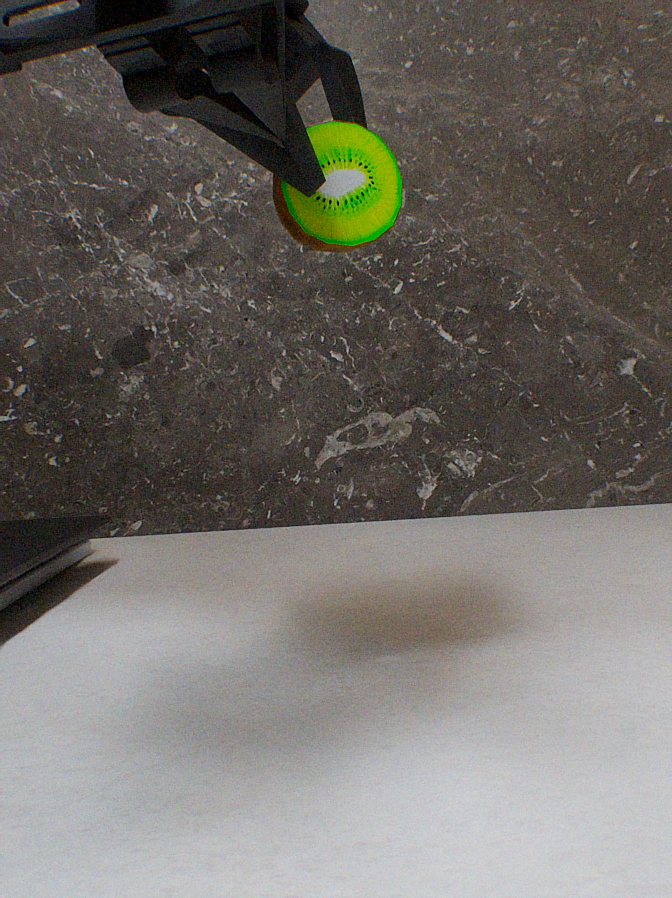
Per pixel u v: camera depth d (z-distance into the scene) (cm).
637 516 113.1
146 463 121.8
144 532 122.3
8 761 52.0
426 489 121.4
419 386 120.7
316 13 118.6
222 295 120.6
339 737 52.3
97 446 121.8
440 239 119.7
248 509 121.9
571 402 120.5
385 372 120.7
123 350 121.1
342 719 54.9
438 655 65.5
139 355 121.1
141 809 45.2
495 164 119.1
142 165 119.9
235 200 119.9
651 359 120.1
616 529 106.0
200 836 42.2
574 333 120.1
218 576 95.2
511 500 121.3
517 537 105.1
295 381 121.0
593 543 99.3
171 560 104.9
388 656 66.0
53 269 120.8
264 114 55.3
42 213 120.4
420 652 66.5
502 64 118.5
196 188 119.9
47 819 44.8
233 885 38.0
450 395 120.7
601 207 119.2
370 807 43.9
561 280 119.7
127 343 121.1
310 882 37.9
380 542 107.4
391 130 119.1
